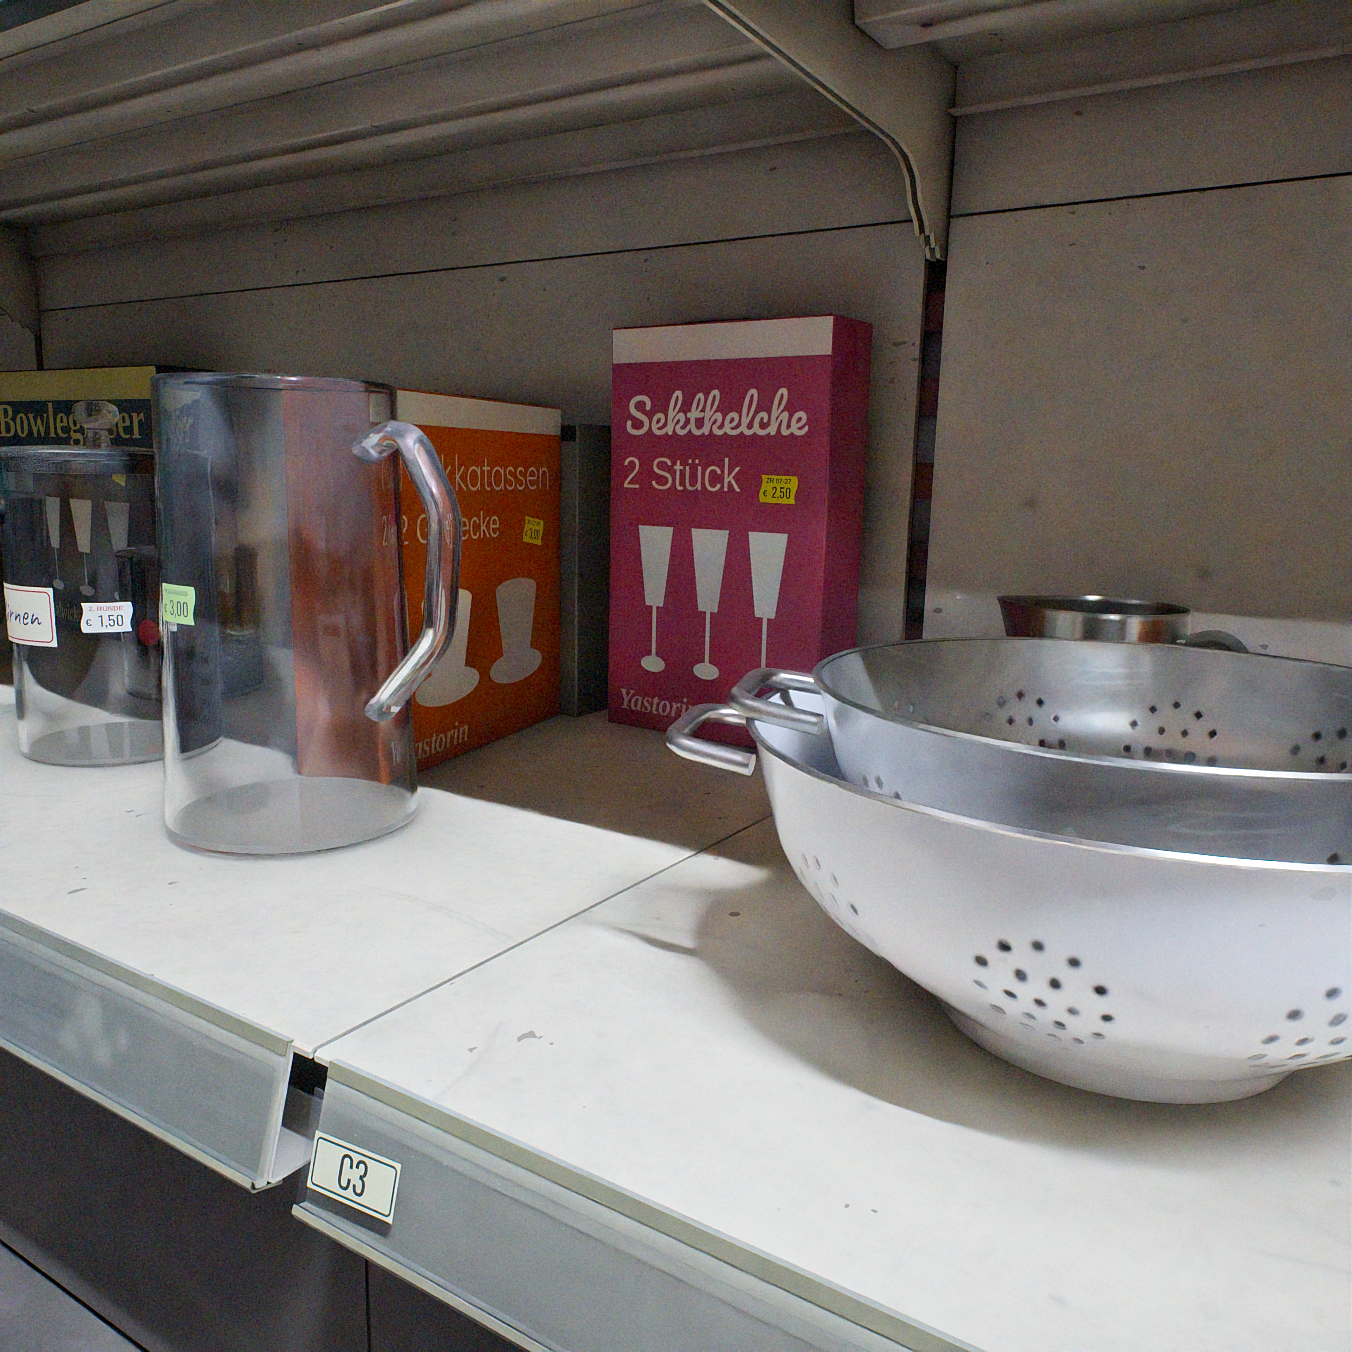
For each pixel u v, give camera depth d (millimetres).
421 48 632
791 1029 350
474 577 662
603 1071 324
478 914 434
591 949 405
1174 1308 237
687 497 702
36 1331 466
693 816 562
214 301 1028
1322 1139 299
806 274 706
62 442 1055
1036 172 623
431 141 814
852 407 659
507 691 710
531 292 827
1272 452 580
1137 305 604
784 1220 261
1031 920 259
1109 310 612
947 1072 327
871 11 518
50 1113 468
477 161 831
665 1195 269
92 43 635
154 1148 426
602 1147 288
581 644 771
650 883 470
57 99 668
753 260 725
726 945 411
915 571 701
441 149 834
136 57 619
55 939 404
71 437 1046
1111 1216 266
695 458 694
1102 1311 235
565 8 572
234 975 378
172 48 602
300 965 387
